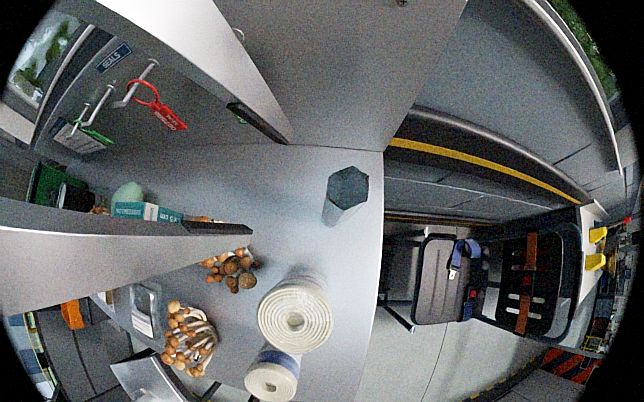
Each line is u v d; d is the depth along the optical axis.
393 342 0.903
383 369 0.859
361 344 0.189
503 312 0.383
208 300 0.208
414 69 0.104
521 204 0.419
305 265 0.214
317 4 0.067
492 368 0.711
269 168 0.243
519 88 0.092
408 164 0.348
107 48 0.052
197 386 0.836
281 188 0.236
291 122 0.198
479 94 0.134
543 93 0.072
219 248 0.063
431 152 0.243
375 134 0.202
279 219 0.228
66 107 0.081
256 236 0.224
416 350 0.873
